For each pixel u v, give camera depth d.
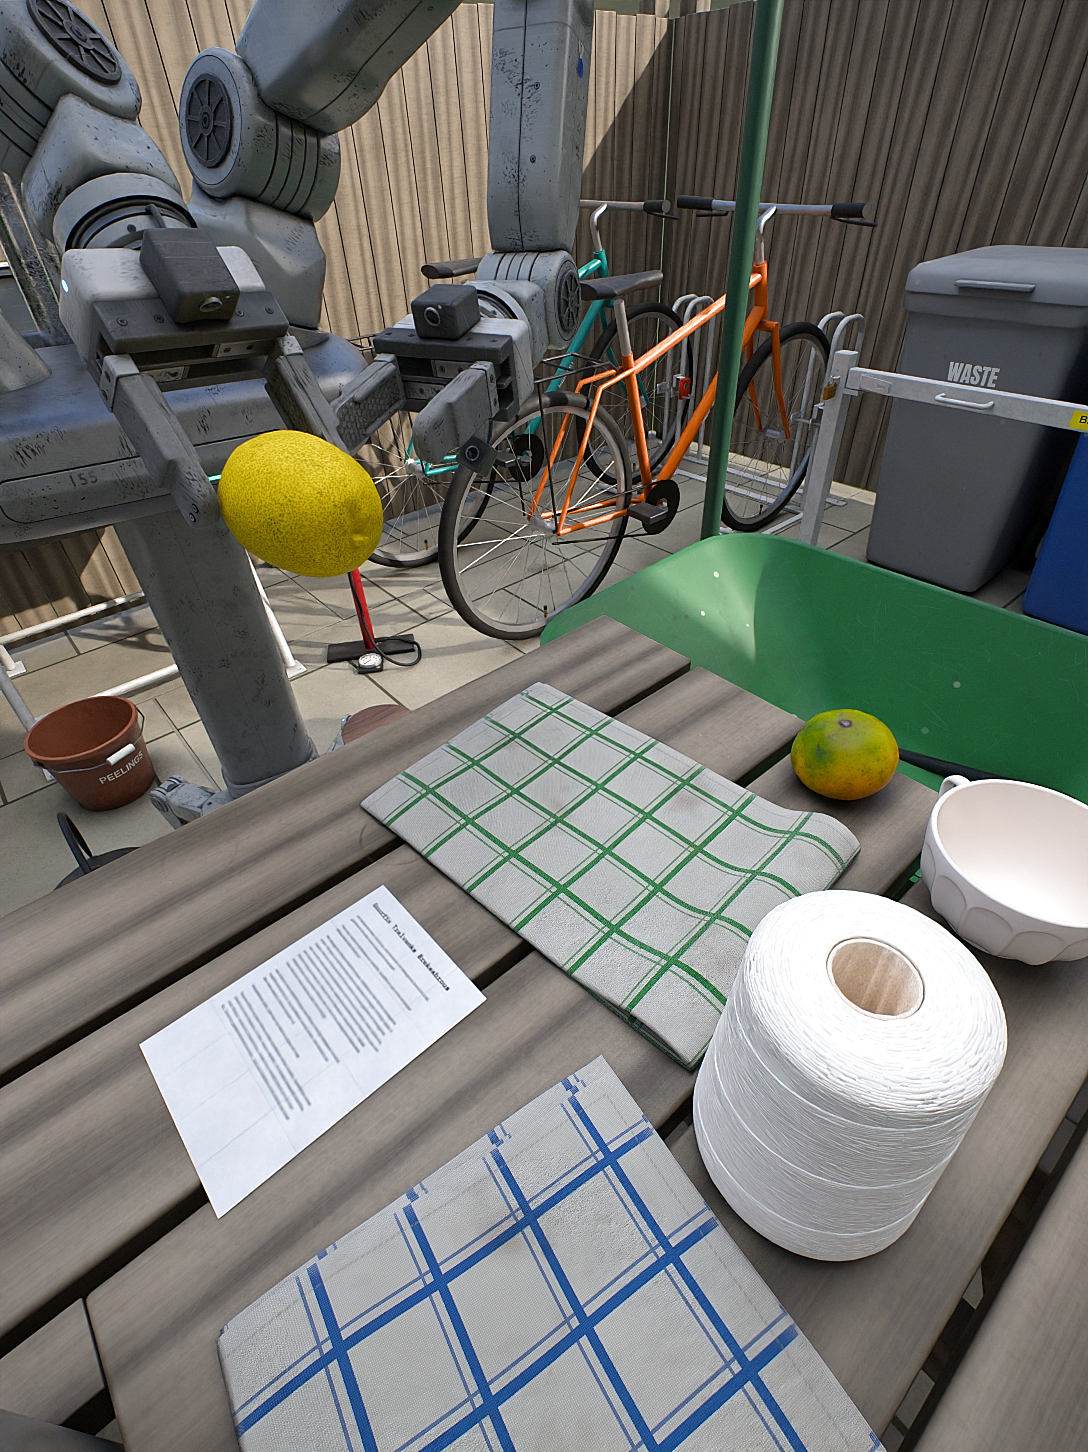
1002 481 1.968
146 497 0.658
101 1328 0.333
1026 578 2.300
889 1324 0.322
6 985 0.477
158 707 1.955
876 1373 0.310
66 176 0.342
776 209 1.927
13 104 0.343
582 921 0.490
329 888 0.545
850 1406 0.301
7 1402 0.314
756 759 0.619
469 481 1.699
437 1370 0.312
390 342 0.465
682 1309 0.323
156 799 1.324
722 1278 0.332
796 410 2.894
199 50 1.798
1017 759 1.088
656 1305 0.325
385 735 0.666
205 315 0.360
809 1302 0.330
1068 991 0.442
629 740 0.633
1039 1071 0.405
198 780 1.710
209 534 0.992
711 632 1.254
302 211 0.694
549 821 0.564
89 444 0.609
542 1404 0.302
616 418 3.322
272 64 0.585
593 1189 0.362
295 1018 0.449
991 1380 0.307
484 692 0.712
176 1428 0.306
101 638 2.252
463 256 2.488
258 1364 0.316
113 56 0.362
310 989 0.464
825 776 0.547
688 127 2.723
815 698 1.284
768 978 0.284
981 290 1.765
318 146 0.660
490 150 0.510
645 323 3.169
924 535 2.209
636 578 1.217
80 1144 0.397
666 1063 0.418
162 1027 0.449
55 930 0.510
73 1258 0.355
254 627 1.102
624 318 1.763
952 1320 0.571
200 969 0.480
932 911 0.491
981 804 0.491
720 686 0.703
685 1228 0.347
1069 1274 0.334
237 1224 0.363
